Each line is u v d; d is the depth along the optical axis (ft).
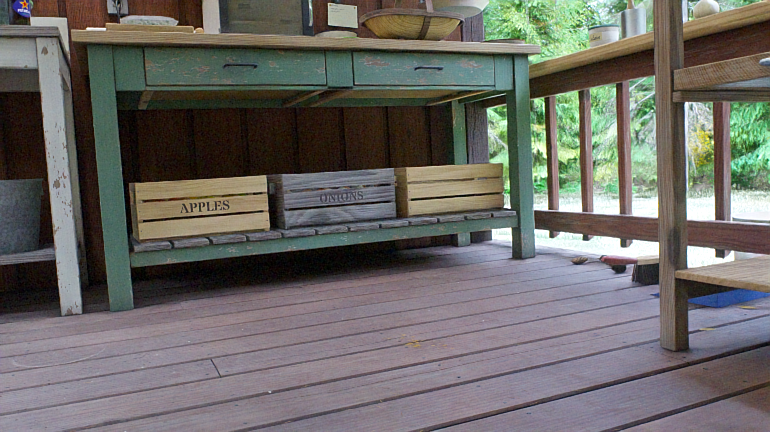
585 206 8.395
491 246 9.746
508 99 8.316
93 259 8.056
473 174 8.300
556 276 7.005
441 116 10.001
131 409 3.592
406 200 8.009
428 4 7.522
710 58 6.320
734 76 3.548
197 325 5.583
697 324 4.712
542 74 8.692
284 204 7.302
